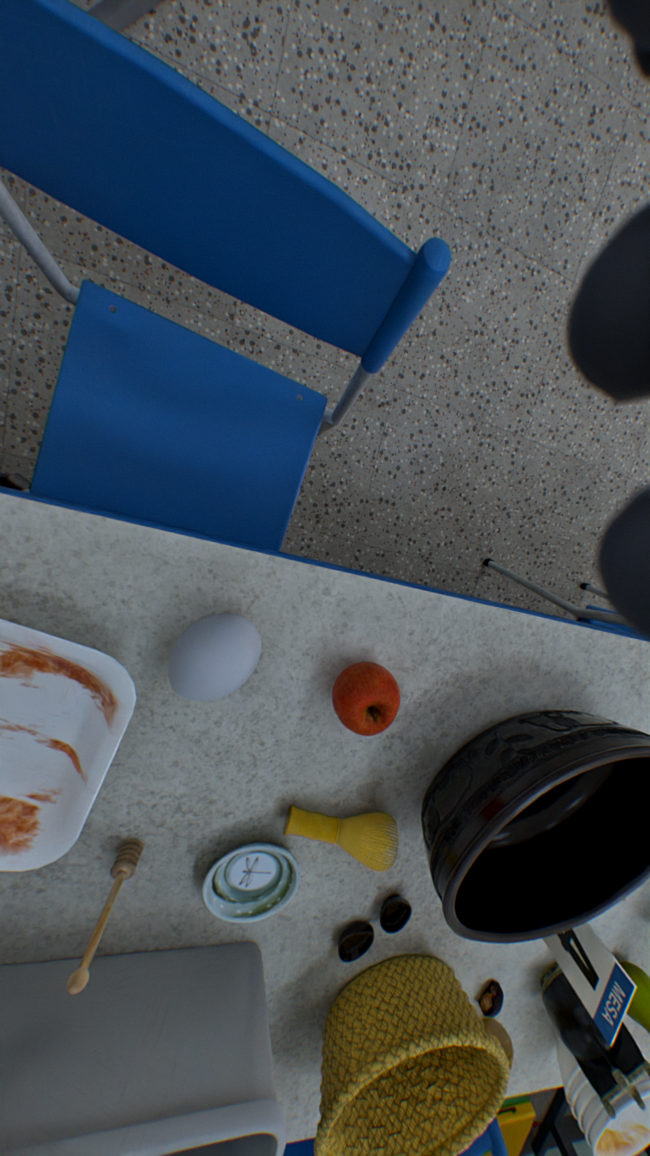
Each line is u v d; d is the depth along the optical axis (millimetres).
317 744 372
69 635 298
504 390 985
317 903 420
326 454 920
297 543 954
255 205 260
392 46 765
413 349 910
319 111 762
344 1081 379
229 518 551
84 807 291
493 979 524
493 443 1012
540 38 820
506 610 386
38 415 773
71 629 297
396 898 432
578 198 916
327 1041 431
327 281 305
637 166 930
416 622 366
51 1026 312
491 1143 573
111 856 350
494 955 512
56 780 312
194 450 522
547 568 1144
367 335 353
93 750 291
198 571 309
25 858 291
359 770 391
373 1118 453
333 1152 402
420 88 792
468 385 960
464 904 355
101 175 277
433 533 1033
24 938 349
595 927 550
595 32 842
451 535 1046
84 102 230
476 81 812
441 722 401
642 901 562
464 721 407
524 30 810
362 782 395
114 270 747
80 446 488
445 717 400
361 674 321
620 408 1075
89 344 465
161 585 305
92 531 285
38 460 480
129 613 304
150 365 486
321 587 336
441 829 346
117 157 258
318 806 390
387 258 266
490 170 858
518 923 355
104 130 243
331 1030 433
